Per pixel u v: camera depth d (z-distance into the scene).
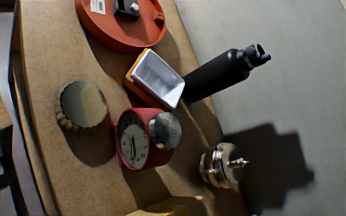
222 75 0.432
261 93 0.514
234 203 0.543
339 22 0.354
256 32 0.496
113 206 0.341
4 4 0.983
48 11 0.364
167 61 0.539
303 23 0.411
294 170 0.475
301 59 0.430
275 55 0.472
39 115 0.309
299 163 0.464
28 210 0.836
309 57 0.416
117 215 0.340
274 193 0.520
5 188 0.799
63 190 0.299
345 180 0.384
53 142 0.312
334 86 0.386
